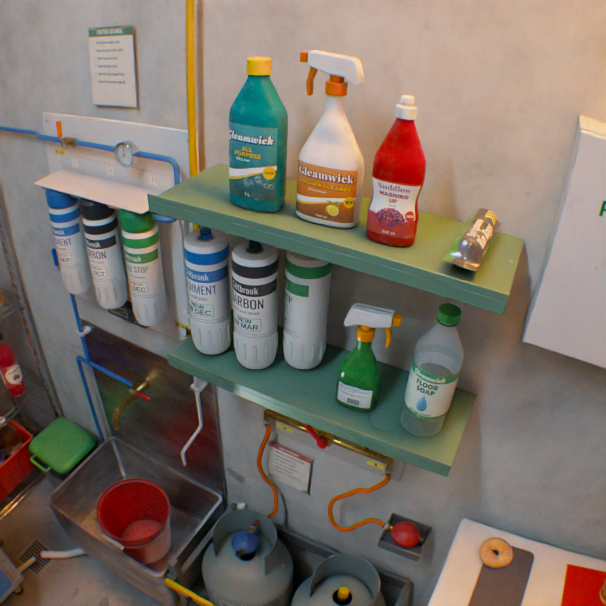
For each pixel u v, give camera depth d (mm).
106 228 1202
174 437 1696
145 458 1865
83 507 1845
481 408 1079
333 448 1334
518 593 1030
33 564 1793
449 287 715
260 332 1017
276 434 1448
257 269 936
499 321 961
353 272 1063
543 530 1171
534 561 1105
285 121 795
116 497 1780
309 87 749
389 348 1115
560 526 1139
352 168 776
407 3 750
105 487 1956
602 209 660
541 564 1096
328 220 829
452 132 830
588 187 656
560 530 1145
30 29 1134
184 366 1090
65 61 1134
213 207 882
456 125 821
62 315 1698
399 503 1361
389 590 1634
